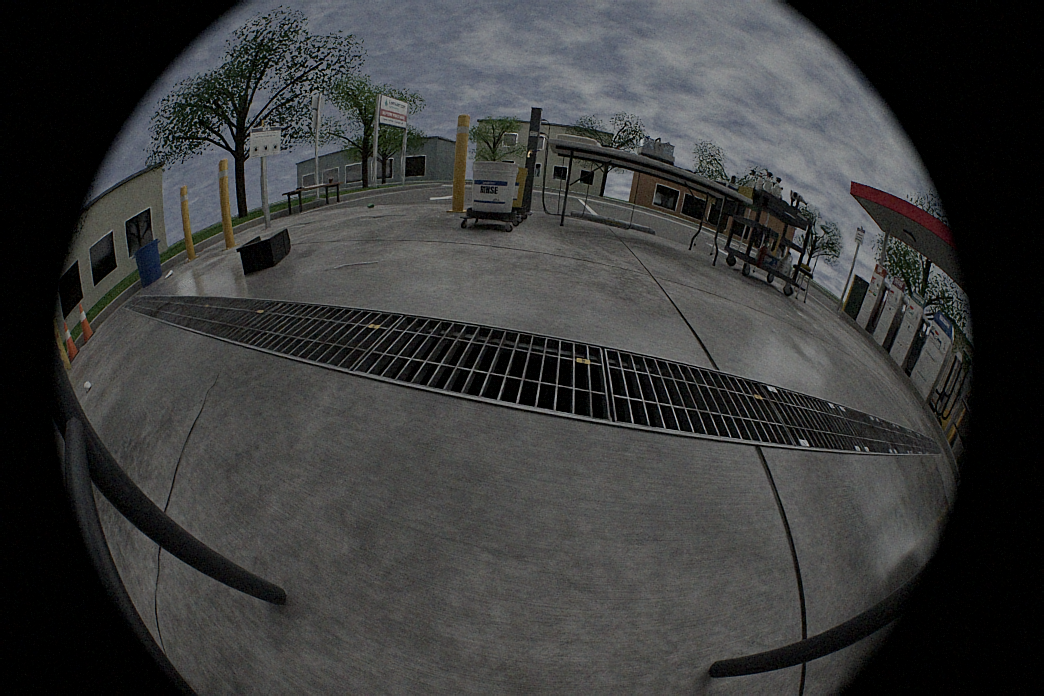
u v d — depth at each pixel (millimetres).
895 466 310
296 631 159
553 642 207
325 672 132
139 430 244
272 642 133
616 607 238
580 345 674
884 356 1954
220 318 662
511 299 843
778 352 831
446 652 189
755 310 1222
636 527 323
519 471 388
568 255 1360
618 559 288
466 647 197
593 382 738
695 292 1209
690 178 1712
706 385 592
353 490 328
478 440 425
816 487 341
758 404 579
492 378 788
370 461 369
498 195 1596
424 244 1330
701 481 382
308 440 375
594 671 176
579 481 381
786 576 218
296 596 194
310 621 176
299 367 510
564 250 1442
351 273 964
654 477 389
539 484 373
